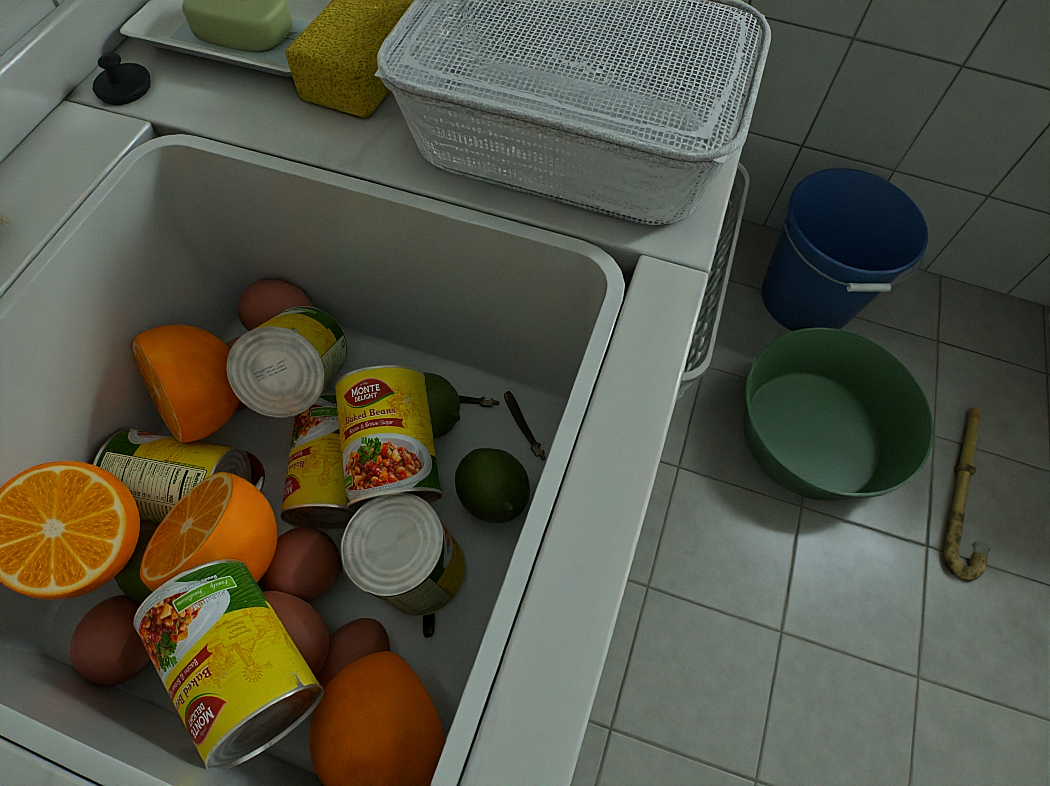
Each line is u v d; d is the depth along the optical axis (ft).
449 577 1.661
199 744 1.176
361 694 1.319
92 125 1.648
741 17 1.464
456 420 1.930
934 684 3.676
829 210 4.638
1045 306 4.965
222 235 1.934
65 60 1.655
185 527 1.529
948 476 4.282
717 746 3.514
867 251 4.677
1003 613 3.869
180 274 1.886
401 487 1.577
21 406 1.493
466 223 1.534
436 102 1.339
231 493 1.507
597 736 3.528
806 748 3.515
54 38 1.606
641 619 3.822
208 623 1.250
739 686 3.659
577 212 1.536
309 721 1.659
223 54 1.676
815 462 4.300
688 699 3.623
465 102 1.315
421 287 1.835
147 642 1.270
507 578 1.144
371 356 2.171
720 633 3.793
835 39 3.853
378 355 2.173
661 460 4.294
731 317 4.839
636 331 1.383
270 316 1.954
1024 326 4.869
